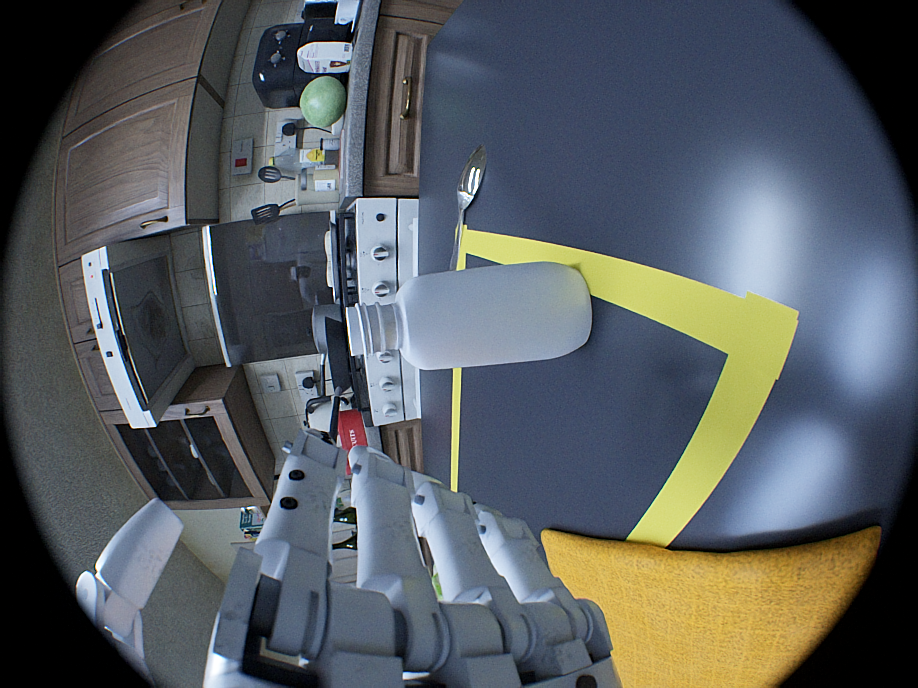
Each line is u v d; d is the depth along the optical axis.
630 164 0.124
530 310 0.148
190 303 0.899
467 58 0.244
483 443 0.338
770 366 0.076
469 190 0.271
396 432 0.872
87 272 0.355
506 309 0.142
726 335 0.095
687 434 0.115
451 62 0.279
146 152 0.426
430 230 0.415
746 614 0.051
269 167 0.828
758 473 0.077
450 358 0.136
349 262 0.738
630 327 0.145
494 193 0.249
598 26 0.103
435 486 0.080
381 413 0.787
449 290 0.133
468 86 0.255
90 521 0.388
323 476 0.056
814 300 0.056
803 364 0.062
